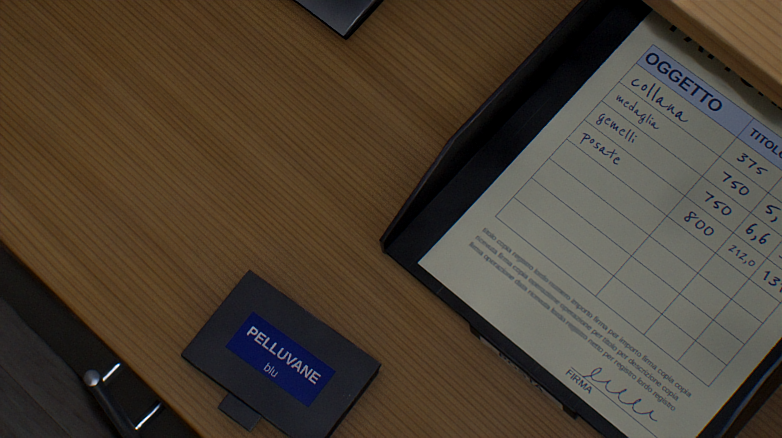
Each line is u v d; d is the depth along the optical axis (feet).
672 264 4.711
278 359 4.708
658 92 4.894
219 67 5.094
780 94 3.266
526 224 4.795
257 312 4.763
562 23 4.804
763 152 4.797
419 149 4.935
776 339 4.607
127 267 4.900
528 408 4.636
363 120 4.985
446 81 5.001
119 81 5.112
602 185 4.812
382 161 4.934
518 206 4.816
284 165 4.961
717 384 4.580
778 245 4.698
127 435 5.418
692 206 4.763
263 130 5.007
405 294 4.786
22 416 7.866
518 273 4.744
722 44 3.296
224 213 4.928
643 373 4.610
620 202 4.789
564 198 4.810
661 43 4.945
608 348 4.644
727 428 4.411
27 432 7.837
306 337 4.723
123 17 5.186
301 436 4.626
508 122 4.909
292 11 5.134
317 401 4.656
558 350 4.653
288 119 5.011
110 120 5.069
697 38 3.352
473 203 4.834
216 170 4.977
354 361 4.684
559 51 4.890
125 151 5.029
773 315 4.631
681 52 4.929
